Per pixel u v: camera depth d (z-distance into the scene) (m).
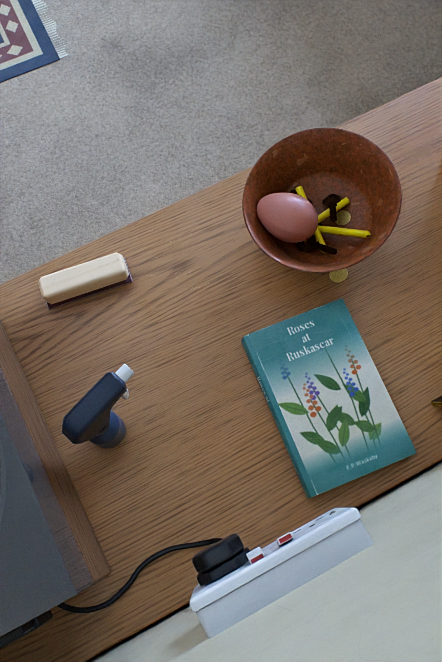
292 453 0.704
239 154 1.663
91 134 1.682
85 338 0.769
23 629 0.532
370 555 0.427
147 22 1.788
